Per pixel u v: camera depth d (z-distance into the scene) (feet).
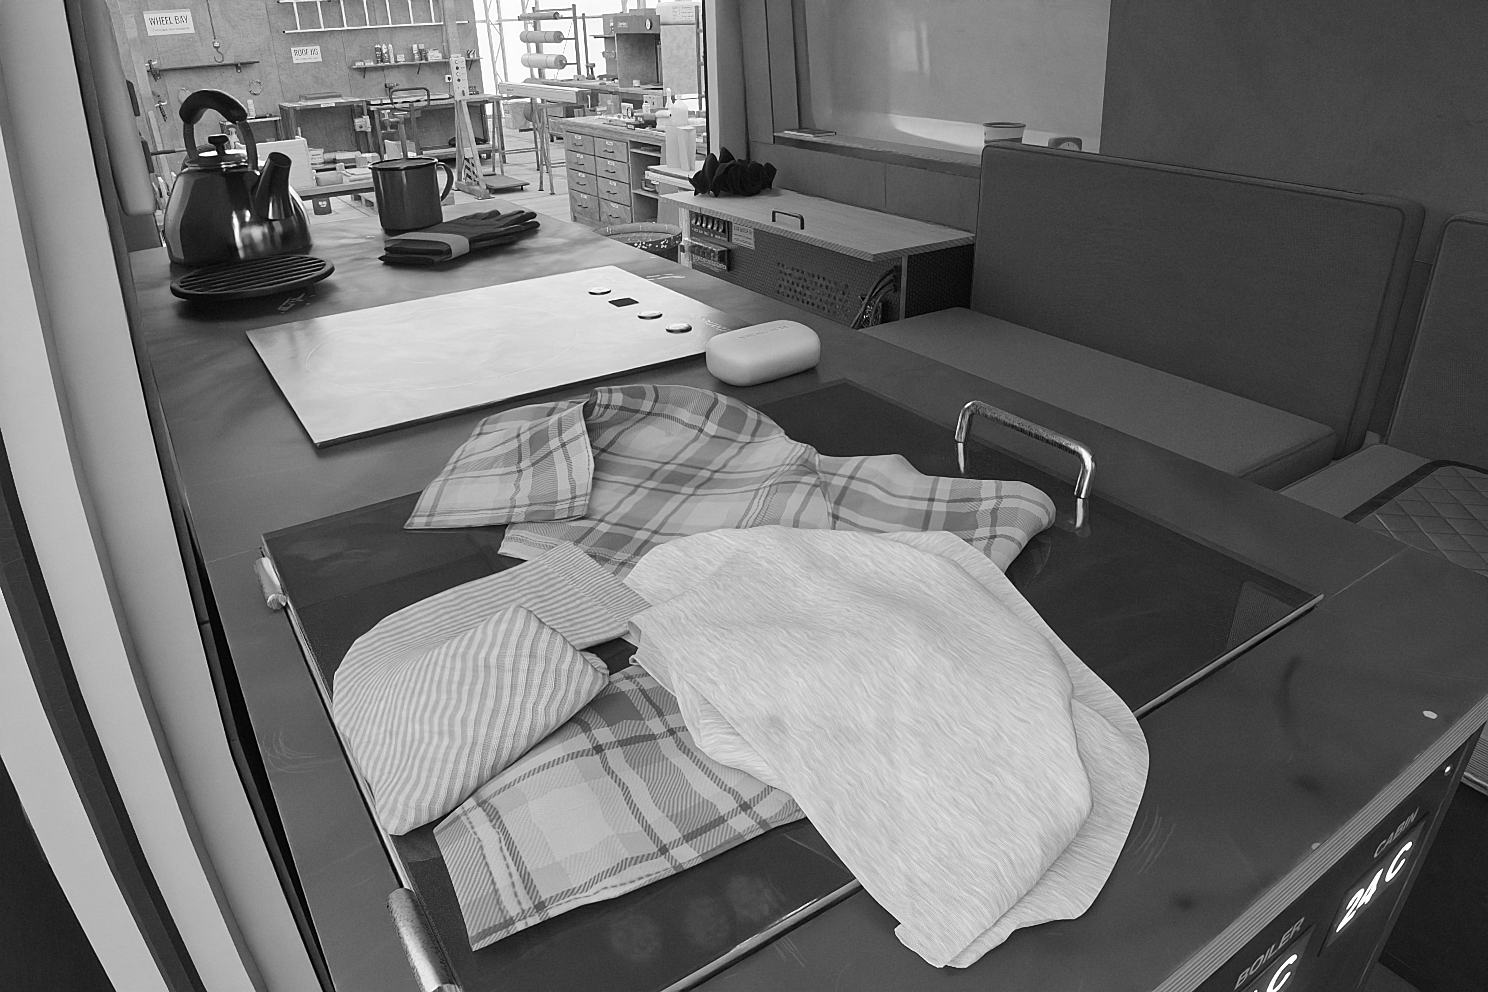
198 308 2.988
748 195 8.987
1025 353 6.230
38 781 1.901
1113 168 5.949
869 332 6.684
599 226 28.141
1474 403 4.567
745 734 1.071
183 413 2.196
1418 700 1.196
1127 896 0.947
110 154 1.801
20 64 1.521
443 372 2.345
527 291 3.004
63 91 1.575
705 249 9.198
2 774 3.062
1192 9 5.422
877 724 1.065
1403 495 4.313
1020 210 6.654
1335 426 5.202
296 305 3.009
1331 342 5.098
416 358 2.447
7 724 1.828
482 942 0.859
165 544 1.951
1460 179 4.562
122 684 1.873
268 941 2.439
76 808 1.966
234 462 1.940
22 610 1.692
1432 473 4.516
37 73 1.542
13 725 1.835
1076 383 5.727
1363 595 1.415
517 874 0.910
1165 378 5.779
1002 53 7.552
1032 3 7.142
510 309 2.827
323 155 37.862
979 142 8.044
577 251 3.564
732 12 9.063
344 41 38.370
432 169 4.005
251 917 2.381
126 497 1.869
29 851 3.059
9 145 1.499
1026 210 6.610
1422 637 1.316
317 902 0.961
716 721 1.100
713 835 0.995
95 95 1.647
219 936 2.206
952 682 1.085
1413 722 1.159
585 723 1.085
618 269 3.227
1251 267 5.368
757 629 1.201
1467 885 3.562
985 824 0.964
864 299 7.442
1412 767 1.108
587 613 1.351
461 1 40.262
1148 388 5.634
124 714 1.897
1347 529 1.594
